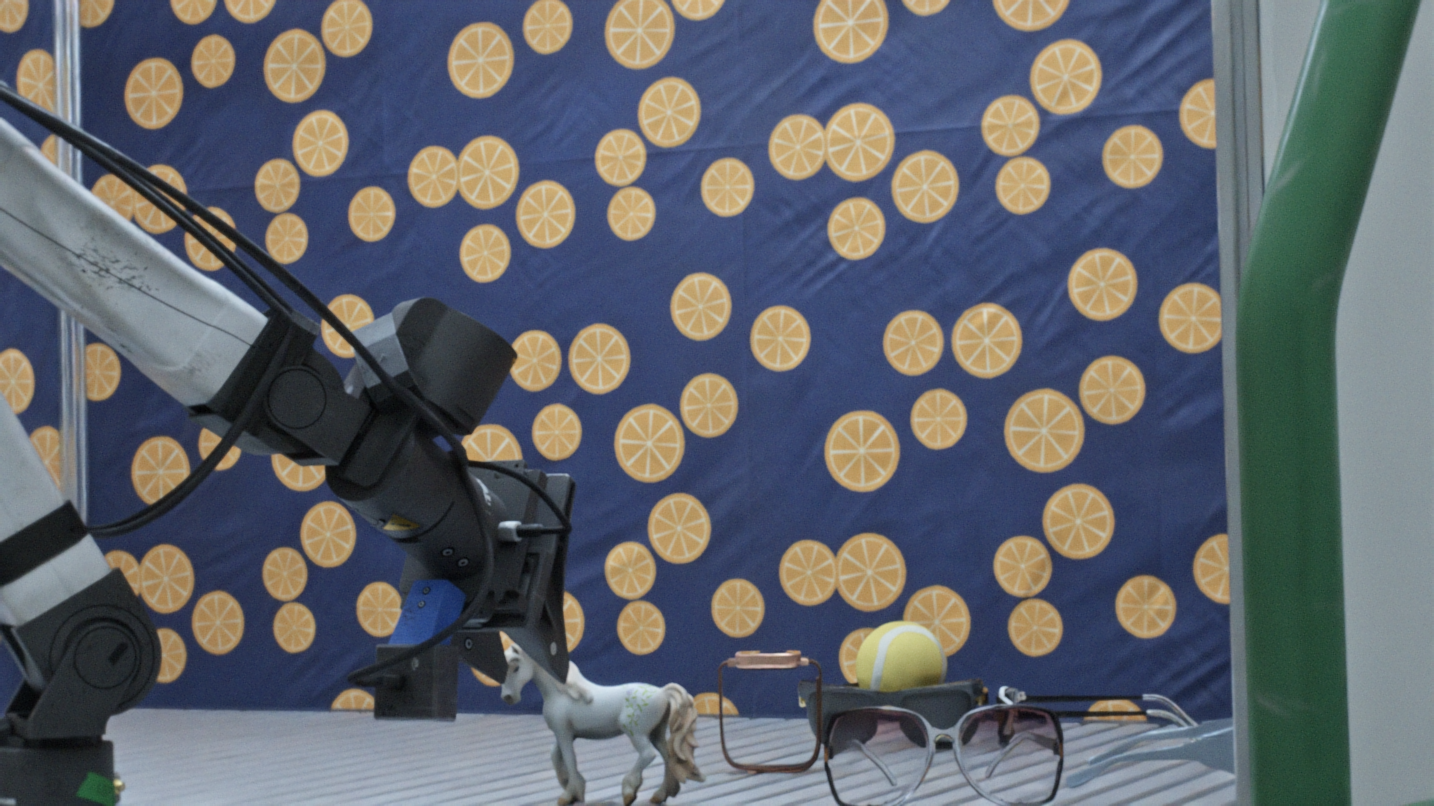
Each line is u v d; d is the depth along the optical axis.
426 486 1.533
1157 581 2.204
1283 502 0.756
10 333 2.593
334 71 2.546
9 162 1.447
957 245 2.282
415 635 1.560
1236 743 1.151
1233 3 1.162
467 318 1.545
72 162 2.652
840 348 2.325
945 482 2.282
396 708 1.553
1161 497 2.204
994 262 2.268
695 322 2.383
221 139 2.599
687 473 2.384
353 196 2.535
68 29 2.655
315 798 1.830
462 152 2.486
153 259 1.480
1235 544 1.153
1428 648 1.377
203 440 2.601
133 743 2.256
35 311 2.626
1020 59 2.261
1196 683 2.189
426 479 1.532
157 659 1.463
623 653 2.407
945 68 2.289
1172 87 2.206
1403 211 1.362
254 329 1.490
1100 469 2.226
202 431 2.602
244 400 1.485
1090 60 2.236
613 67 2.422
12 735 1.466
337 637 2.534
